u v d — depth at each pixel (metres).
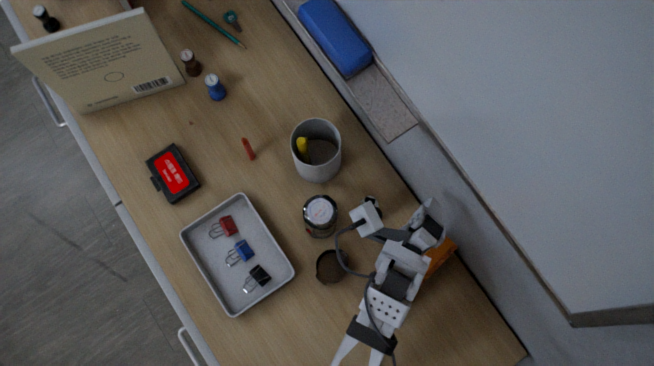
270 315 0.957
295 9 0.767
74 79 0.929
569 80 0.404
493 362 0.933
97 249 1.758
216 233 0.988
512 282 0.816
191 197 1.009
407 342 0.943
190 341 1.687
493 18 0.445
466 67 0.534
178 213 1.002
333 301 0.961
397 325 0.679
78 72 0.914
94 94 0.993
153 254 0.987
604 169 0.428
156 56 0.942
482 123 0.574
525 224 0.623
